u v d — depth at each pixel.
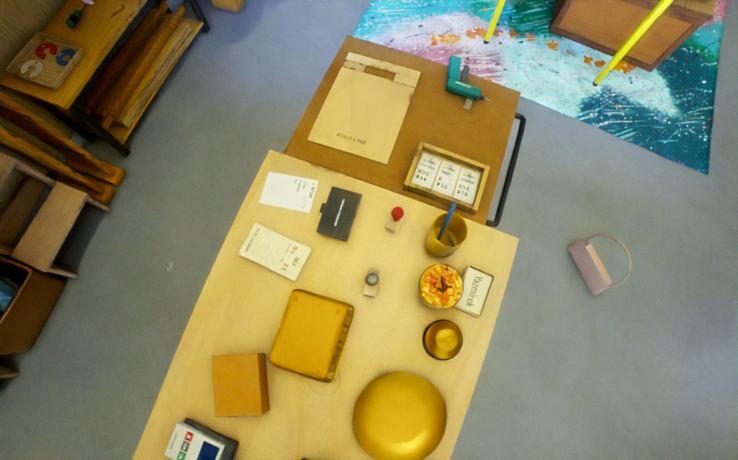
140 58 1.807
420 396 0.748
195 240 1.781
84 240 1.758
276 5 2.192
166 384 0.737
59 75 1.404
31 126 1.407
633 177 1.964
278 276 0.807
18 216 1.631
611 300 1.775
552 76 2.116
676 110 2.103
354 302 0.799
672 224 1.899
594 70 2.149
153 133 1.928
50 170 1.682
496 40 2.169
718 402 1.654
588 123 2.039
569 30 2.150
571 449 1.583
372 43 1.077
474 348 0.782
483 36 2.173
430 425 0.731
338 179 0.870
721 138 2.067
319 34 2.133
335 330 0.703
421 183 0.949
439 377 0.764
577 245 1.765
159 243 1.770
